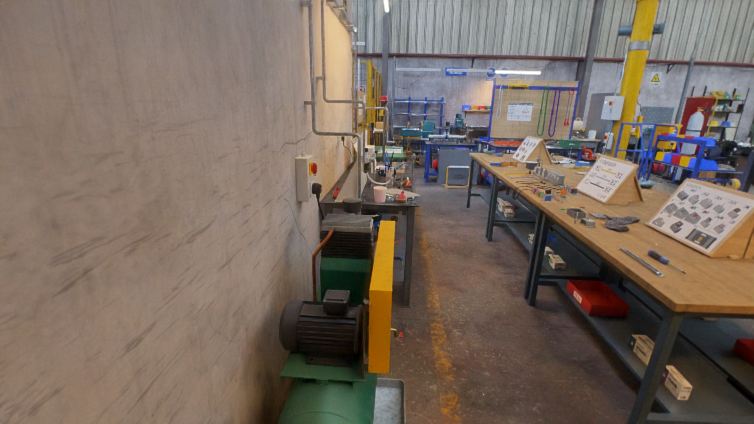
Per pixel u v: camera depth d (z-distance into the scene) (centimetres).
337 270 159.6
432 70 936.5
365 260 159.9
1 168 44.7
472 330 231.8
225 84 104.1
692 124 653.5
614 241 175.6
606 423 163.1
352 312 129.4
